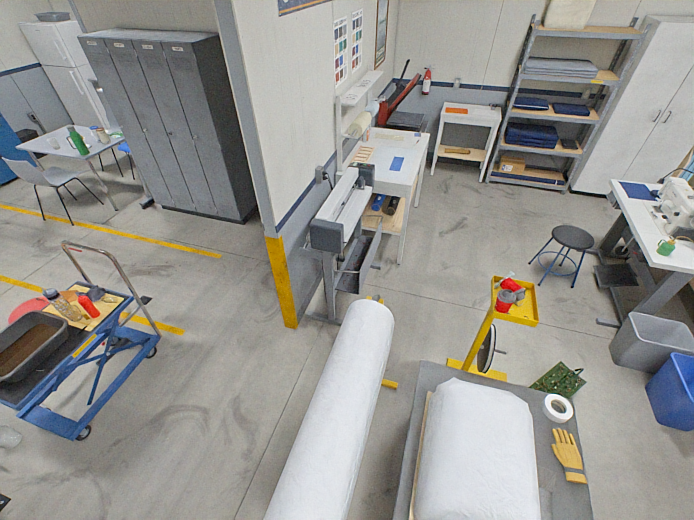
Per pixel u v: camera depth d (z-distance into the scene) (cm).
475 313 292.9
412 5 388.7
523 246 358.7
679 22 301.9
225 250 358.0
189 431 222.5
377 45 340.8
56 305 203.1
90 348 250.8
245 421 226.9
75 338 200.0
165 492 197.4
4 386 178.1
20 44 503.2
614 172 398.4
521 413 134.0
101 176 480.1
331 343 271.7
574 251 352.0
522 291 173.9
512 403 137.0
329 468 117.7
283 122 187.9
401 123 376.1
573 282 309.7
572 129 421.6
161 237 375.5
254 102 157.4
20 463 209.3
